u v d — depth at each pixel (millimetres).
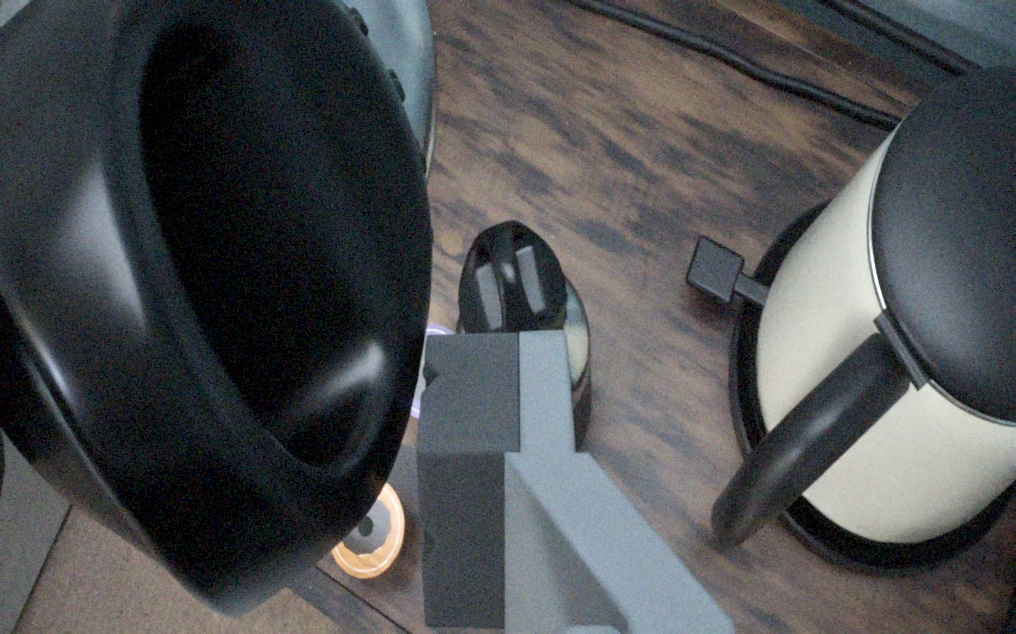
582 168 648
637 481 602
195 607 1467
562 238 639
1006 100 403
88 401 66
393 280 97
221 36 85
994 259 387
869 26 609
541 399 92
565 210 642
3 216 67
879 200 402
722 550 589
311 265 93
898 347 388
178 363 67
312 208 91
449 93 666
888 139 427
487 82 666
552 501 82
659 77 657
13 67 74
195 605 1468
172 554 71
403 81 150
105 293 65
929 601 574
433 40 158
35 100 70
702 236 589
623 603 74
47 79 71
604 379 617
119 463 67
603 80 660
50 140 68
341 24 94
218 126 87
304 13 91
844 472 499
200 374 68
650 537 79
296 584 605
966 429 401
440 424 90
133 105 72
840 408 395
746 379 592
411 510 609
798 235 607
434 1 682
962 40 655
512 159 653
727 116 648
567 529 80
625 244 634
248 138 88
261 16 87
